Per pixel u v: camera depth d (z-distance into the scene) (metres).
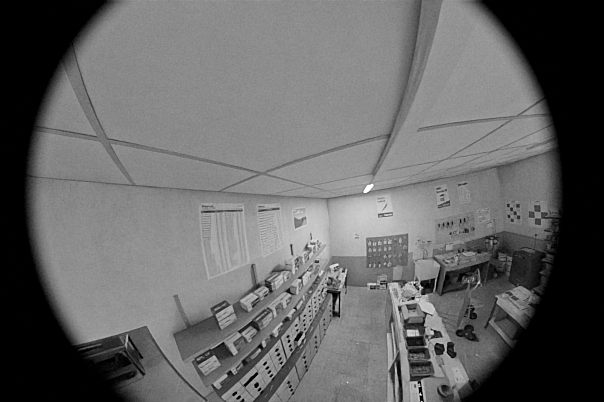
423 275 1.534
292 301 1.047
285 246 1.483
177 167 0.335
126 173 0.225
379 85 0.134
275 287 0.917
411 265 2.045
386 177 1.031
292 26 0.060
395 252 2.338
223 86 0.125
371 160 0.524
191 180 0.503
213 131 0.221
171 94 0.099
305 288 1.275
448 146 0.302
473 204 1.174
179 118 0.151
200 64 0.079
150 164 0.251
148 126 0.127
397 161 0.548
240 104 0.170
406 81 0.109
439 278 1.304
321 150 0.400
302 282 1.329
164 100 0.101
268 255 1.198
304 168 0.579
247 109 0.185
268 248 1.220
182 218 0.588
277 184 0.880
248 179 0.644
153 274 0.341
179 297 0.413
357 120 0.239
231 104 0.164
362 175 0.844
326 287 1.931
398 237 2.349
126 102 0.059
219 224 0.817
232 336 0.468
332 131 0.288
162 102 0.102
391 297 1.245
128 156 0.164
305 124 0.254
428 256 1.815
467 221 1.247
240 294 0.793
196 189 0.693
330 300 1.804
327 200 3.518
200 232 0.676
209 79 0.106
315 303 1.489
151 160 0.234
